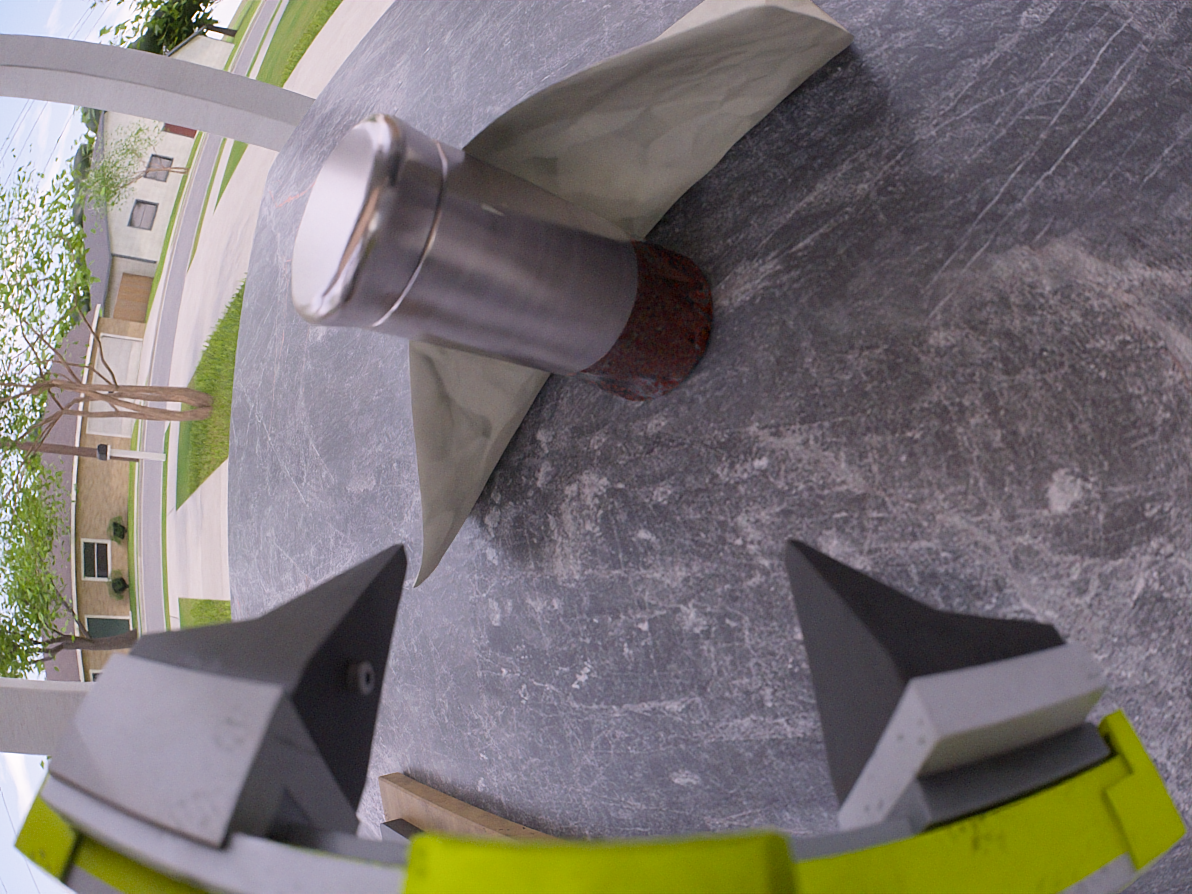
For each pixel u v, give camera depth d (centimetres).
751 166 21.1
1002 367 14.7
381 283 13.3
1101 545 12.1
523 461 28.7
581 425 26.2
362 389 41.9
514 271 15.3
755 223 20.9
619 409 24.8
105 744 5.6
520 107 14.6
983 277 15.1
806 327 19.4
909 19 16.1
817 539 18.6
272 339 61.5
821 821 16.9
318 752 7.9
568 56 29.6
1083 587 12.4
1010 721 6.3
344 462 43.1
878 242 17.6
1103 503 12.2
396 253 12.9
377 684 10.9
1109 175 11.6
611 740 23.6
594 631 24.7
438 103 39.9
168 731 6.1
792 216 19.9
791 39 13.2
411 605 34.9
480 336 16.6
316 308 13.5
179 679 7.0
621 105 16.6
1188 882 6.3
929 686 7.0
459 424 23.6
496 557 29.5
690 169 20.6
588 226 17.4
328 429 45.9
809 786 17.5
